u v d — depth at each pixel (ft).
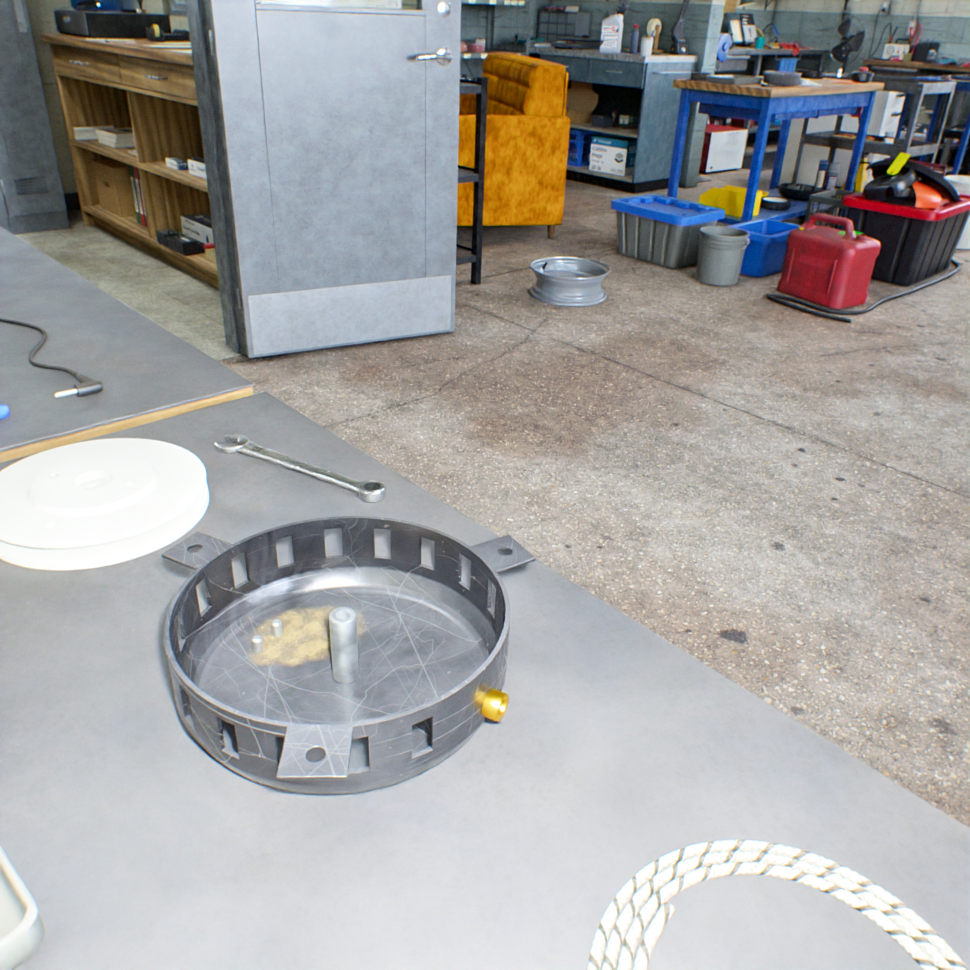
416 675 1.297
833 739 5.151
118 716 1.214
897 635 6.049
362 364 10.188
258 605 1.413
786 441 8.758
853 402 9.719
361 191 9.832
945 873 1.039
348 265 10.164
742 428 8.996
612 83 19.644
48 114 15.770
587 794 1.124
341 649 1.242
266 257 9.677
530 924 0.962
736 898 0.999
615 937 0.937
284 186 9.414
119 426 2.072
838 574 6.689
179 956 0.915
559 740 1.205
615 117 21.616
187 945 0.926
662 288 13.467
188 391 2.216
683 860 1.035
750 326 11.972
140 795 1.096
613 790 1.131
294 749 0.985
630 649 1.383
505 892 0.995
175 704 1.239
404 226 10.263
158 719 1.212
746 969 0.925
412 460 8.096
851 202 14.042
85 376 2.204
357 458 1.925
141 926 0.943
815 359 10.904
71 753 1.152
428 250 10.548
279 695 1.249
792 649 5.873
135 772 1.128
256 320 9.951
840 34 27.019
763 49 25.724
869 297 13.449
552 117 14.932
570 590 1.517
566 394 9.619
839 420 9.267
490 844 1.051
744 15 27.557
